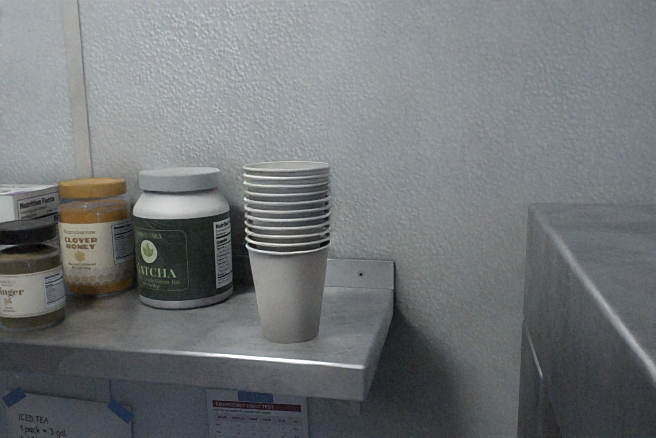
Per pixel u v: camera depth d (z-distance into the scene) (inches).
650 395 8.96
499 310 28.58
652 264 14.93
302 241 21.84
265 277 21.98
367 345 22.31
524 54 26.36
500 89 26.81
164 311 26.32
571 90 26.24
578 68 26.03
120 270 28.68
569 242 17.43
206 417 32.78
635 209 22.86
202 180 26.17
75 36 30.23
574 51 25.94
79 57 30.39
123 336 23.45
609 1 25.34
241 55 28.84
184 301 26.29
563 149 26.74
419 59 27.26
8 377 34.91
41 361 23.16
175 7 29.06
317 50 28.09
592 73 25.96
